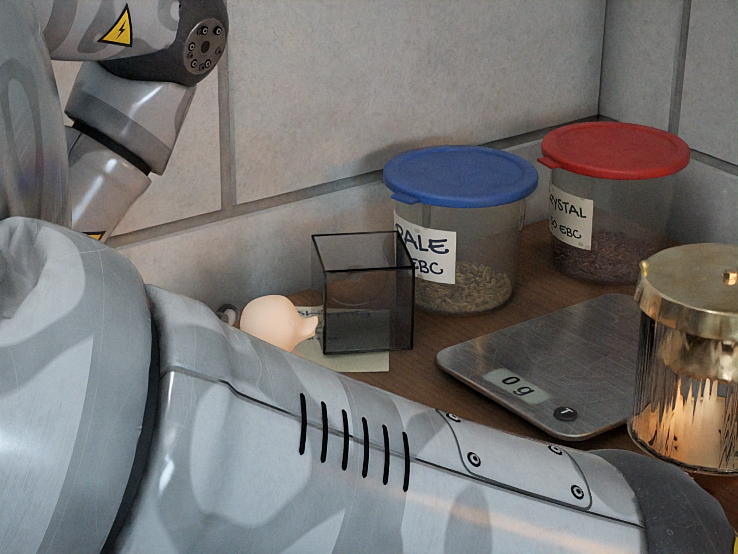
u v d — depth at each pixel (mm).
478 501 366
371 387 372
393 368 1280
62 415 296
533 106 1550
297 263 1435
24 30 442
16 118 416
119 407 303
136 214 1310
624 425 1199
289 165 1390
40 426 294
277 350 354
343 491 342
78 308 305
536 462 387
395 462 354
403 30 1417
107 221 823
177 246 1347
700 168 1517
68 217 479
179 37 794
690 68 1497
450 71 1468
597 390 1212
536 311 1382
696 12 1474
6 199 385
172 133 825
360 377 1265
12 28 432
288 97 1364
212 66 820
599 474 401
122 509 317
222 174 1354
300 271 1440
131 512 316
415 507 354
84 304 306
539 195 1599
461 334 1339
